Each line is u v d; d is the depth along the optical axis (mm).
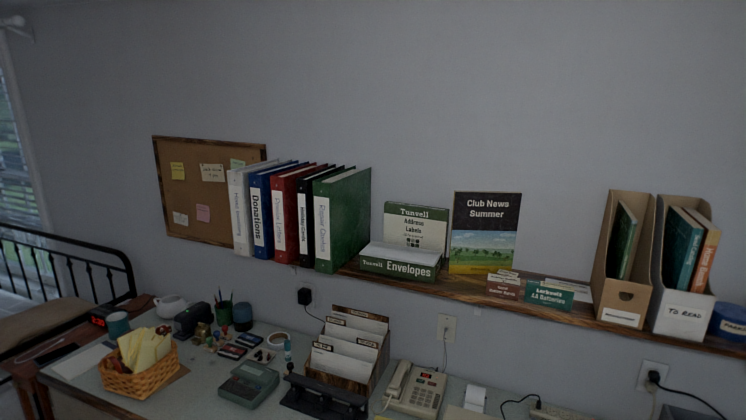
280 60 1422
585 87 1086
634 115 1061
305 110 1440
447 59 1203
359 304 1591
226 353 1567
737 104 973
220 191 1691
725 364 1143
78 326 1784
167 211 1854
